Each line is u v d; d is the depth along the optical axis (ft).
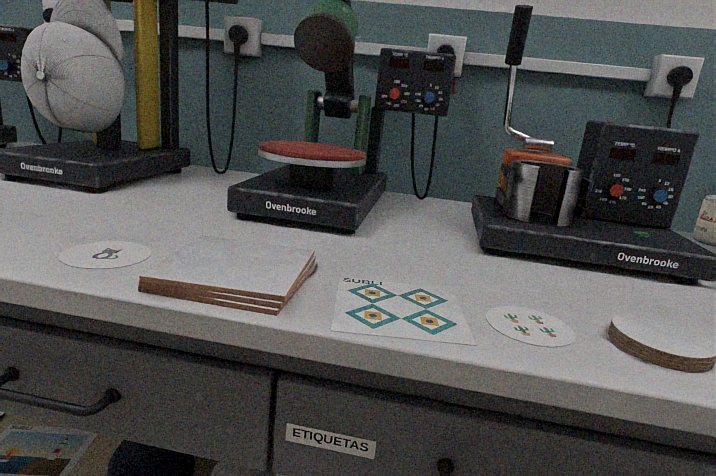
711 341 1.563
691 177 3.407
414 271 2.064
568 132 3.467
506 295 1.907
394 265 2.111
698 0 3.116
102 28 2.854
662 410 1.317
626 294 2.066
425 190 3.762
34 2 3.900
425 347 1.431
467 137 3.598
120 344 1.705
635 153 2.587
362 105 3.076
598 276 2.267
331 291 1.761
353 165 2.557
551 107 3.442
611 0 3.200
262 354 1.629
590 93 3.373
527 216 2.458
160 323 1.529
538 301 1.881
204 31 3.673
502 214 2.614
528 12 2.477
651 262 2.256
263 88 3.766
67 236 2.028
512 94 2.752
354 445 1.611
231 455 1.718
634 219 2.682
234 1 3.228
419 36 3.466
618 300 1.985
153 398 1.709
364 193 2.690
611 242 2.272
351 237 2.458
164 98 3.422
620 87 3.331
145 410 1.731
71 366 1.735
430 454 1.571
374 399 1.554
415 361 1.408
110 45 2.877
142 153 3.213
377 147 3.335
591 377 1.364
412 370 1.418
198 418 1.698
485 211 2.644
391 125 3.672
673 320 1.839
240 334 1.488
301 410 1.612
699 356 1.449
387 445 1.591
